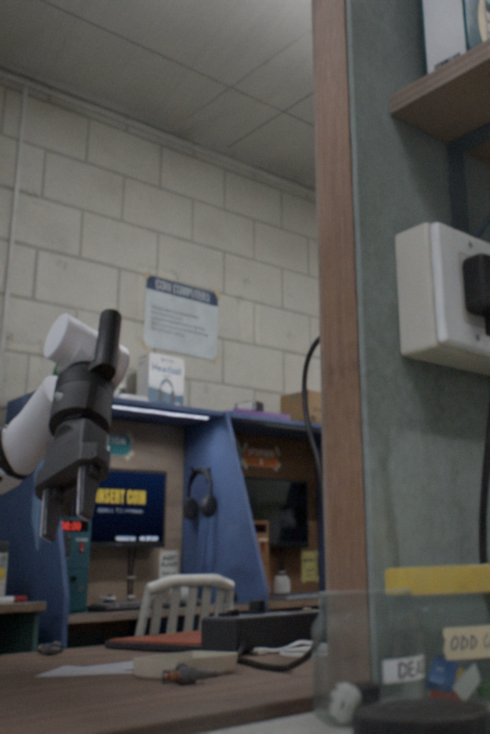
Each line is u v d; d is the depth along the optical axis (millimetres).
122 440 3531
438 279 628
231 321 4140
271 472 4066
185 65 3656
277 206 4558
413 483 618
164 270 3921
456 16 708
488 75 654
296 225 4628
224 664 719
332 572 595
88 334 1253
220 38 3483
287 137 4290
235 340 4133
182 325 3917
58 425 1176
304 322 4500
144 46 3515
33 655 998
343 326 633
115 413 3416
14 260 3403
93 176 3763
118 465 3493
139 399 3353
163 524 3481
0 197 3422
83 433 1138
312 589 4081
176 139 4145
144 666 707
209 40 3493
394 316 647
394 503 599
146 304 3802
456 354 641
